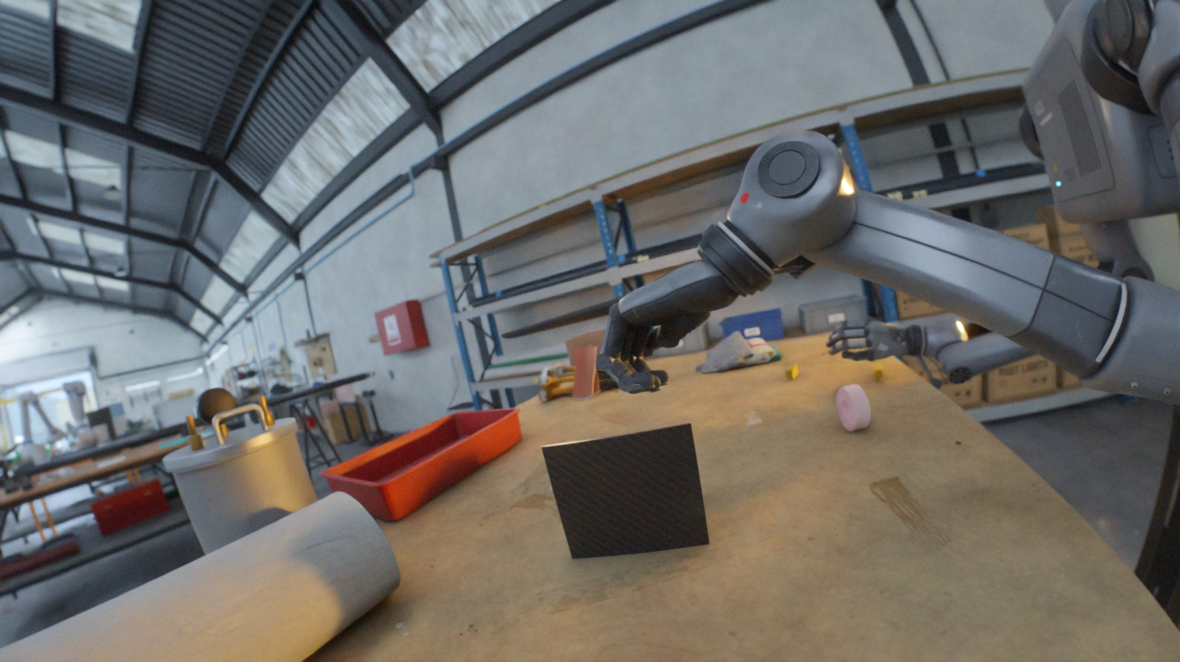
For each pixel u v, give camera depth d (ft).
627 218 9.373
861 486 1.144
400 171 14.103
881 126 6.122
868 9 5.829
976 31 4.661
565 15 9.175
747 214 0.777
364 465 2.287
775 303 8.392
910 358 5.702
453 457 2.141
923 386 1.744
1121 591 0.265
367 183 15.392
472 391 10.988
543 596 1.050
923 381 1.806
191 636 0.513
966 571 0.607
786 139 0.723
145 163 14.194
